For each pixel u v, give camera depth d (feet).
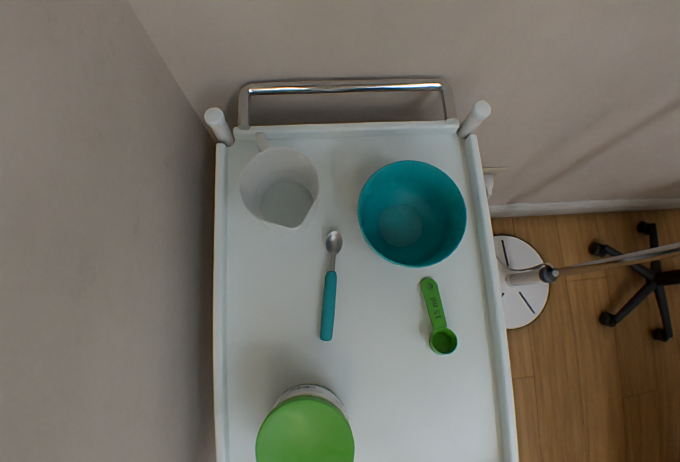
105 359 0.899
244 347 1.401
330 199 1.557
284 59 1.433
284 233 1.423
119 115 1.036
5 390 0.552
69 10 0.773
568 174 3.042
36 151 0.686
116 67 1.013
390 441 1.347
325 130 1.556
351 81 1.536
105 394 0.879
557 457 3.733
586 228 4.378
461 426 1.371
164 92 1.378
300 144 1.609
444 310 1.473
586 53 1.449
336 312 1.450
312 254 1.499
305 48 1.378
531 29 1.312
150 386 1.137
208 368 1.757
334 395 1.321
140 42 1.166
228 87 1.587
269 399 1.362
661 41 1.336
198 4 1.120
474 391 1.404
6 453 0.511
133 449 0.979
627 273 4.271
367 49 1.406
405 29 1.306
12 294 0.604
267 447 1.075
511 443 1.297
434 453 1.343
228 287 1.451
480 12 1.228
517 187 3.342
